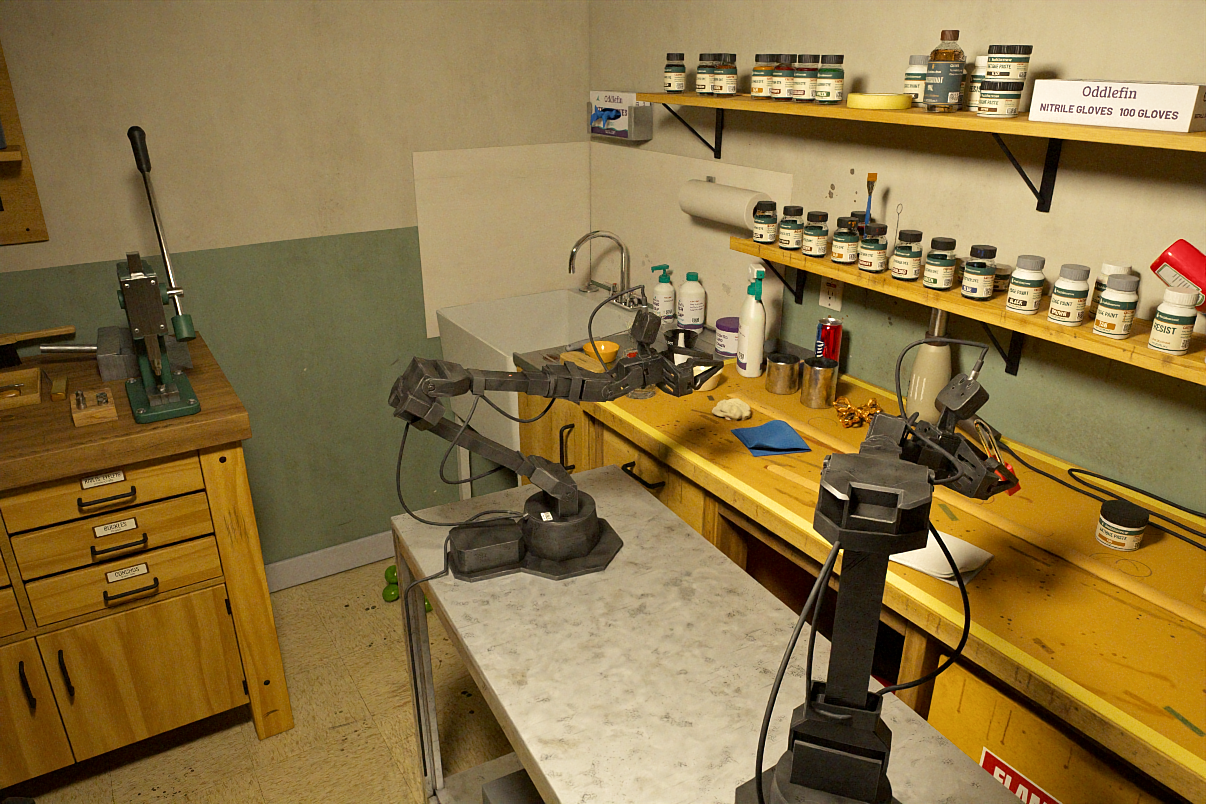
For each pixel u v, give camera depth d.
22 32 1.967
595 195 2.881
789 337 2.226
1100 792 1.087
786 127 2.079
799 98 1.767
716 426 1.779
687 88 2.364
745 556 1.742
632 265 2.779
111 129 2.124
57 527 1.756
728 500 1.552
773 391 1.945
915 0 1.707
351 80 2.386
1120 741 0.990
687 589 1.389
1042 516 1.436
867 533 0.753
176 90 2.171
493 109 2.632
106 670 1.902
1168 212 1.393
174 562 1.903
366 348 2.674
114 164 2.153
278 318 2.499
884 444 0.974
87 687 1.892
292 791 2.027
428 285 2.710
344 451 2.751
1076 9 1.448
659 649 1.250
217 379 2.032
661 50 2.425
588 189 2.900
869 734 0.856
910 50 1.741
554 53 2.676
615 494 1.684
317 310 2.552
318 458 2.712
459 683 2.377
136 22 2.077
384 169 2.518
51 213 2.116
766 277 2.248
